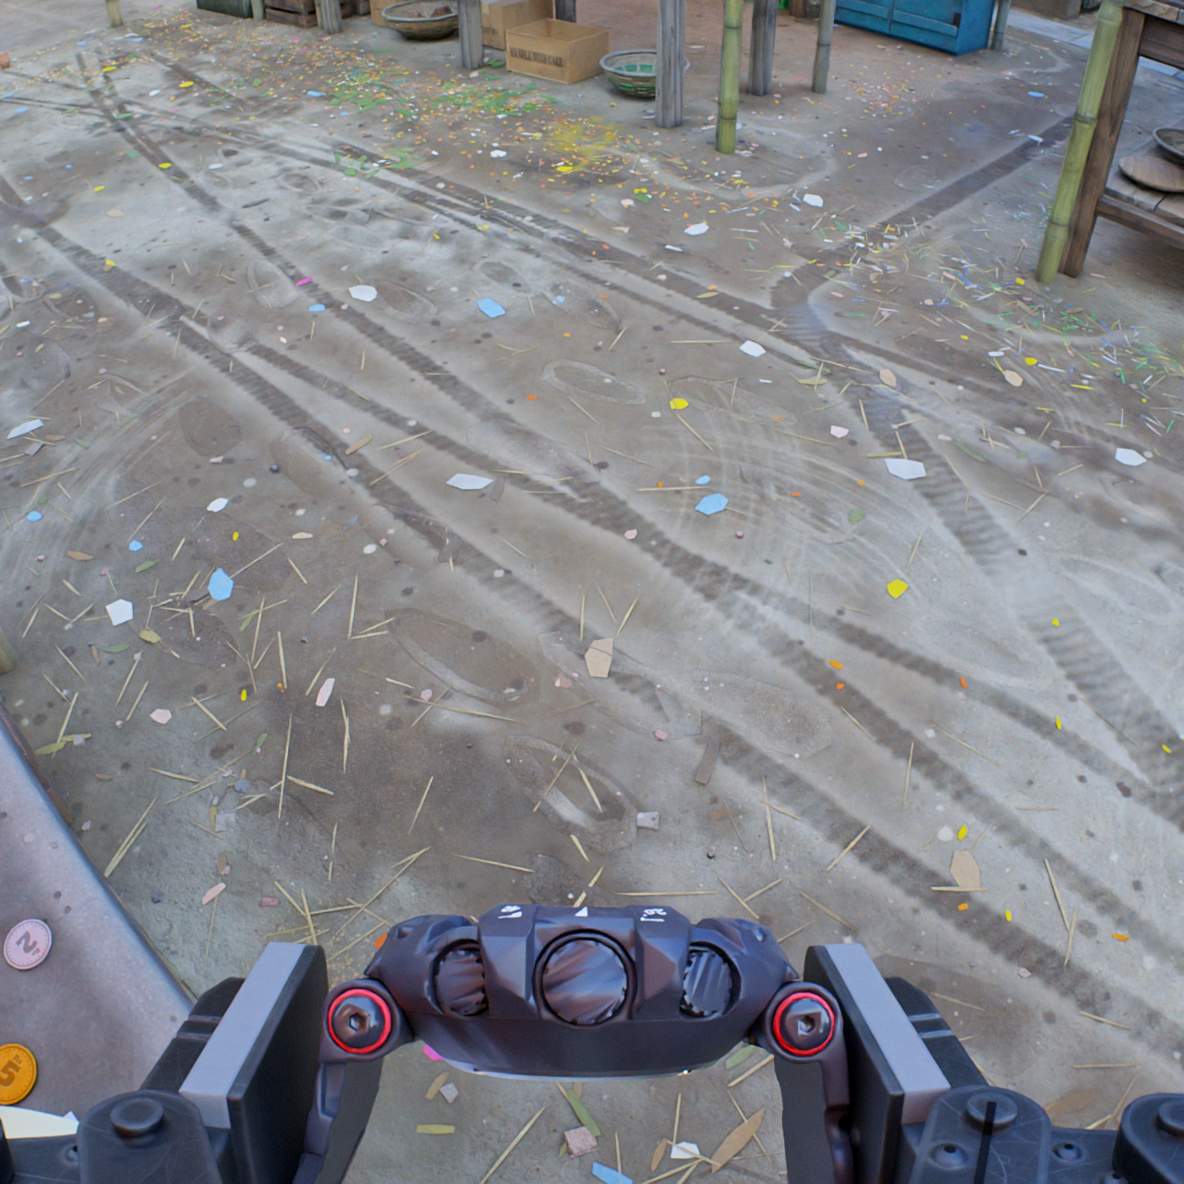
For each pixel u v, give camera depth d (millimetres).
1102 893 1262
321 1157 92
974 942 1212
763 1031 102
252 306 2331
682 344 2238
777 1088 1071
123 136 3298
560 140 3171
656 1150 1011
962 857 1305
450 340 2223
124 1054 315
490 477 1868
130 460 1875
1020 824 1347
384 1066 1065
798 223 2747
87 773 1332
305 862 1260
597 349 2210
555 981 91
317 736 1415
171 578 1638
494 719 1457
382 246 2572
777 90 3669
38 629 1531
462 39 3702
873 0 4338
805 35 4347
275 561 1678
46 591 1597
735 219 2747
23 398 2032
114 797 1307
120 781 1328
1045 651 1592
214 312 2306
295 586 1638
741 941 102
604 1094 1059
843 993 110
